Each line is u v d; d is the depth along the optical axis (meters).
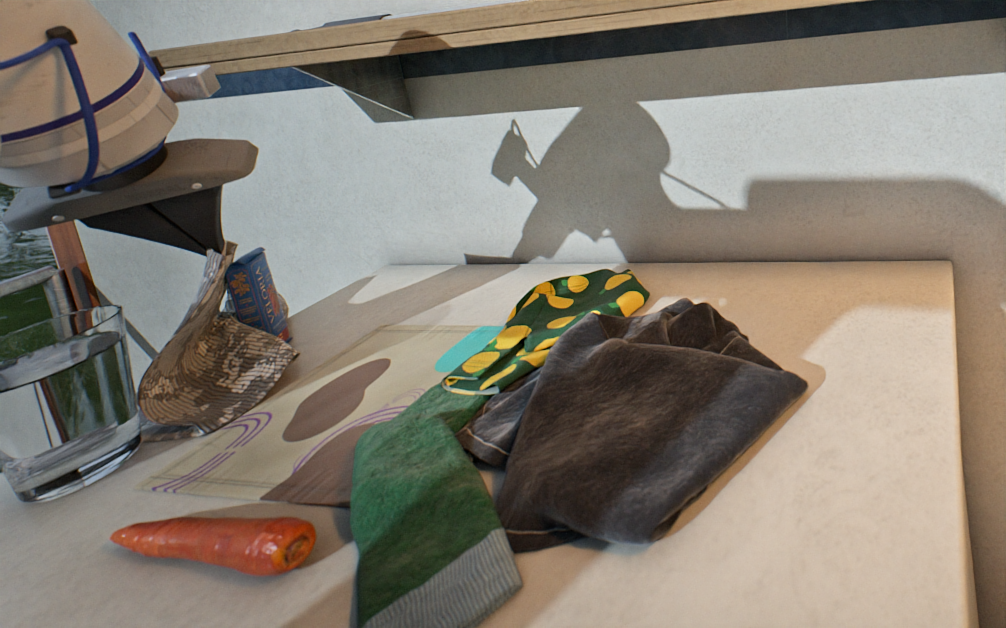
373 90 0.670
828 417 0.399
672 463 0.351
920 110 0.578
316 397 0.491
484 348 0.510
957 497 0.327
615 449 0.358
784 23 0.593
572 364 0.446
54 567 0.356
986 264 0.588
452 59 0.690
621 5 0.463
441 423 0.410
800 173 0.617
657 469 0.347
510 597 0.301
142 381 0.467
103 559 0.357
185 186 0.451
